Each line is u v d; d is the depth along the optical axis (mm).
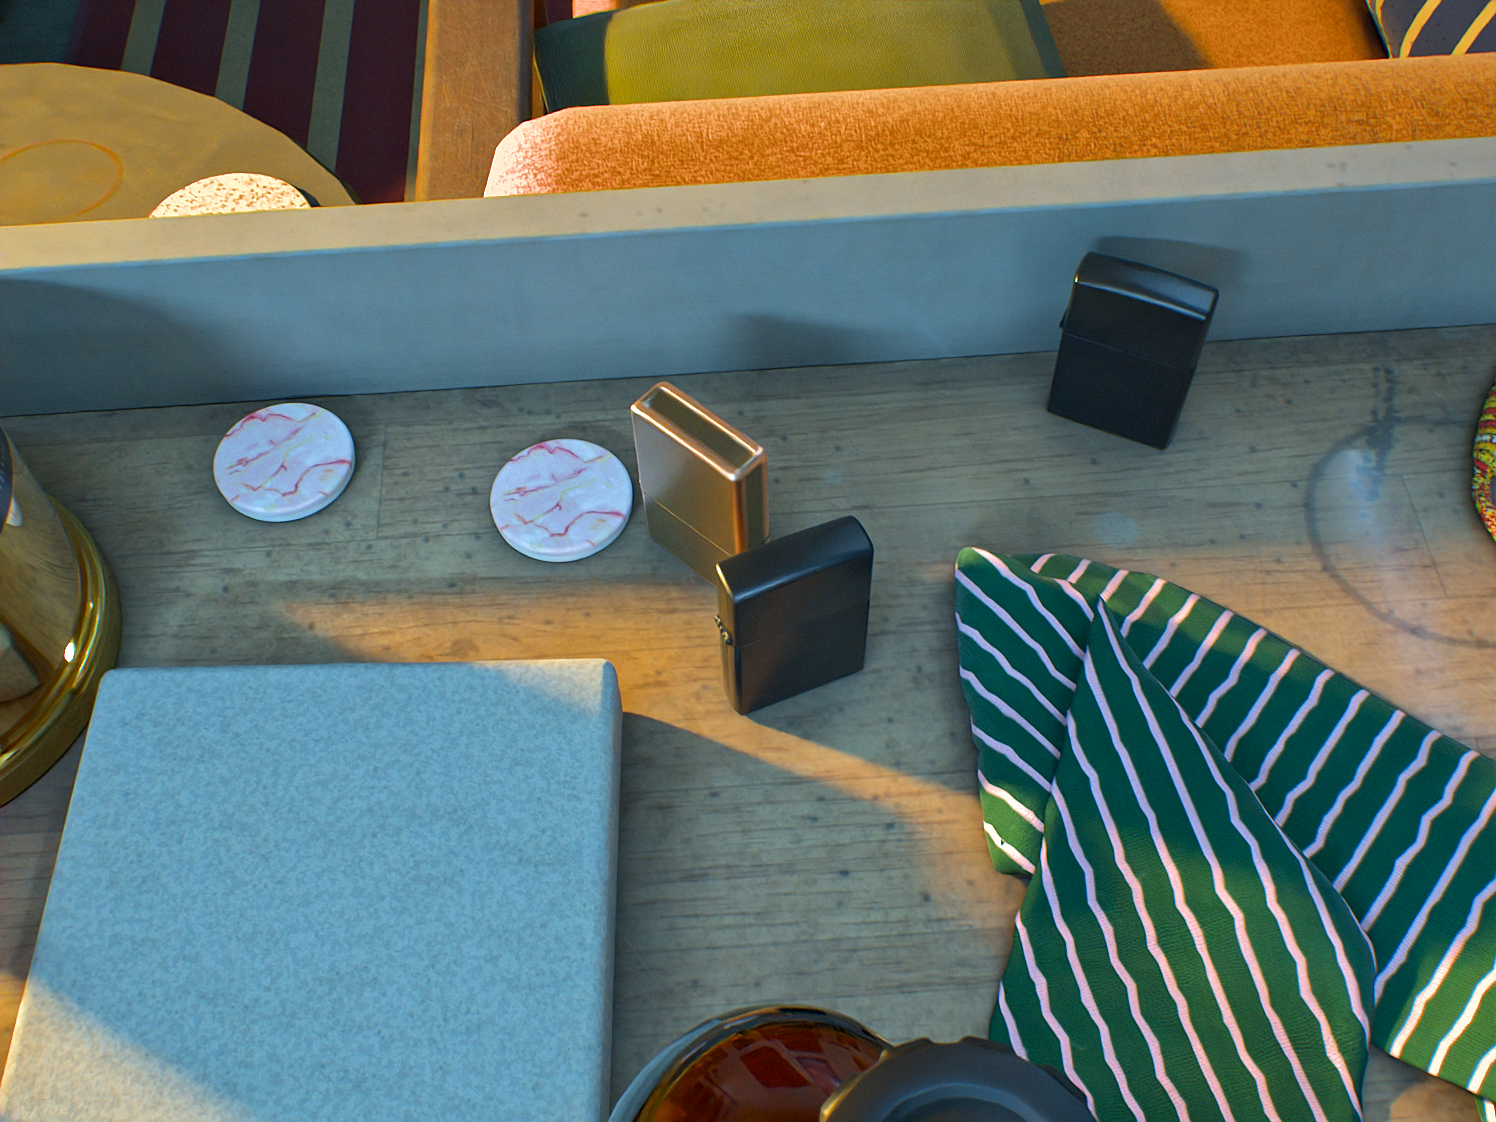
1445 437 462
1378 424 465
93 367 463
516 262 439
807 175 529
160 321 449
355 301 447
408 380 476
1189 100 540
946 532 448
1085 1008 369
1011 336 476
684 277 447
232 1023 349
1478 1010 356
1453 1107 357
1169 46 1098
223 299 444
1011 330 474
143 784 382
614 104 969
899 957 379
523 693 393
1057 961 374
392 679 397
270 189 929
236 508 456
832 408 474
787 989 376
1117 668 401
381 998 351
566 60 1007
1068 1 1119
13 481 384
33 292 437
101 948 359
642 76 975
